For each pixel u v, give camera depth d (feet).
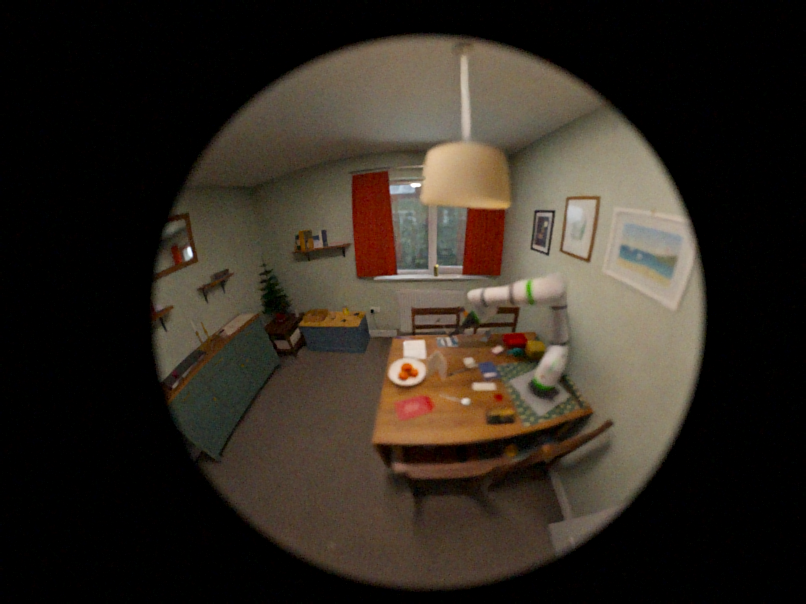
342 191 5.747
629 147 1.124
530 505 2.535
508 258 6.496
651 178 1.014
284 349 7.041
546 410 2.572
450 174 1.556
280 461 3.208
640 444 1.232
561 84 1.109
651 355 1.431
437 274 7.530
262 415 4.332
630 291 1.848
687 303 0.890
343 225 6.391
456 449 2.921
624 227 1.760
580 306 3.067
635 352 1.728
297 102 1.560
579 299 3.090
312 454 3.664
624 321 1.983
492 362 3.757
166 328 2.086
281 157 3.560
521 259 5.520
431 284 7.719
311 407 5.057
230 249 4.625
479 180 1.519
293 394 5.397
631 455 1.308
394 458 3.919
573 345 3.261
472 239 6.495
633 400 1.611
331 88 1.506
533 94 1.605
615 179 1.652
